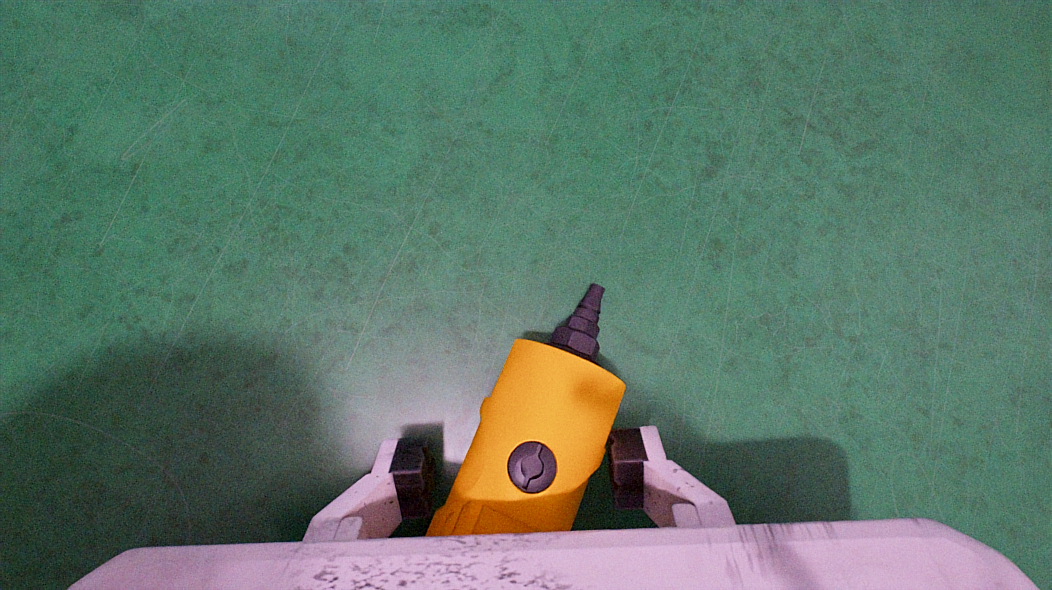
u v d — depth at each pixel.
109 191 0.223
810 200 0.225
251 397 0.206
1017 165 0.229
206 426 0.203
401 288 0.215
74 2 0.241
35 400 0.205
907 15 0.244
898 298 0.216
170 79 0.234
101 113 0.230
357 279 0.216
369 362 0.209
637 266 0.218
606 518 0.198
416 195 0.224
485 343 0.211
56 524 0.196
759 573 0.118
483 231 0.220
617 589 0.118
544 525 0.158
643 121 0.232
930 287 0.217
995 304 0.216
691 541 0.127
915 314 0.215
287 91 0.233
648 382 0.208
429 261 0.218
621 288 0.216
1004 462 0.203
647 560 0.123
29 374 0.207
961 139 0.231
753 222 0.222
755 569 0.119
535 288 0.216
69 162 0.225
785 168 0.228
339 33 0.239
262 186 0.224
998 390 0.209
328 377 0.208
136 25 0.239
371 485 0.163
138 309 0.212
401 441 0.180
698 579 0.118
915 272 0.218
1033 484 0.202
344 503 0.157
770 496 0.200
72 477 0.199
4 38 0.237
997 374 0.210
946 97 0.235
